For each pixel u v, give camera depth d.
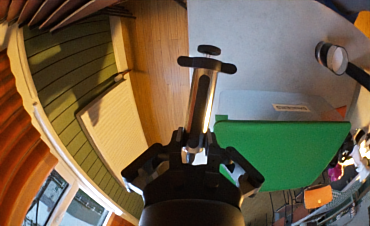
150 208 0.070
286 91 0.367
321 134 0.227
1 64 0.147
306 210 0.907
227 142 0.297
